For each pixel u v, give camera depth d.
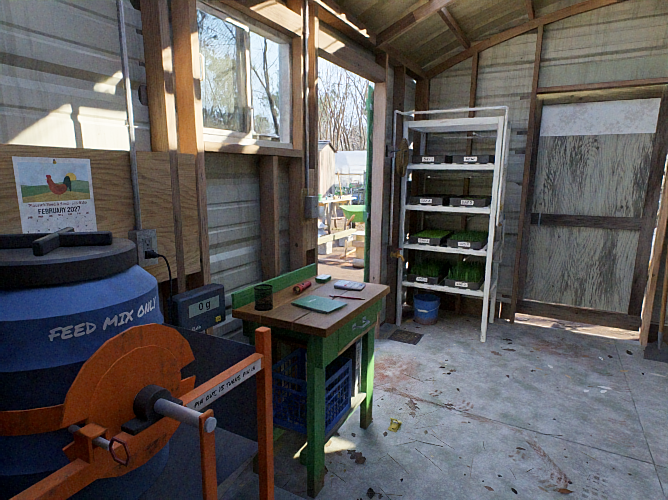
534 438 2.226
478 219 3.965
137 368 0.778
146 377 0.798
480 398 2.607
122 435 0.727
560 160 3.625
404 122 3.475
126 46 1.261
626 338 3.602
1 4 1.077
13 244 0.807
